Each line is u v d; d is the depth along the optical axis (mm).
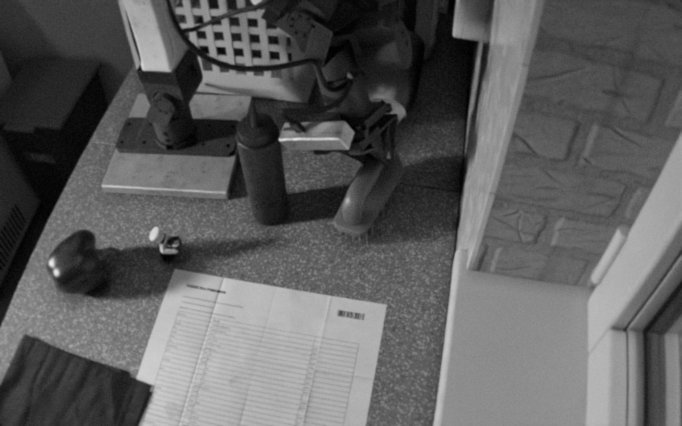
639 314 490
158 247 875
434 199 922
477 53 941
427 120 1016
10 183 1820
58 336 790
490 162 575
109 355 776
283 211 885
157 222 901
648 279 447
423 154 973
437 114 1025
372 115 778
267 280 844
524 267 642
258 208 865
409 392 750
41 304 819
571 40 409
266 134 758
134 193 929
